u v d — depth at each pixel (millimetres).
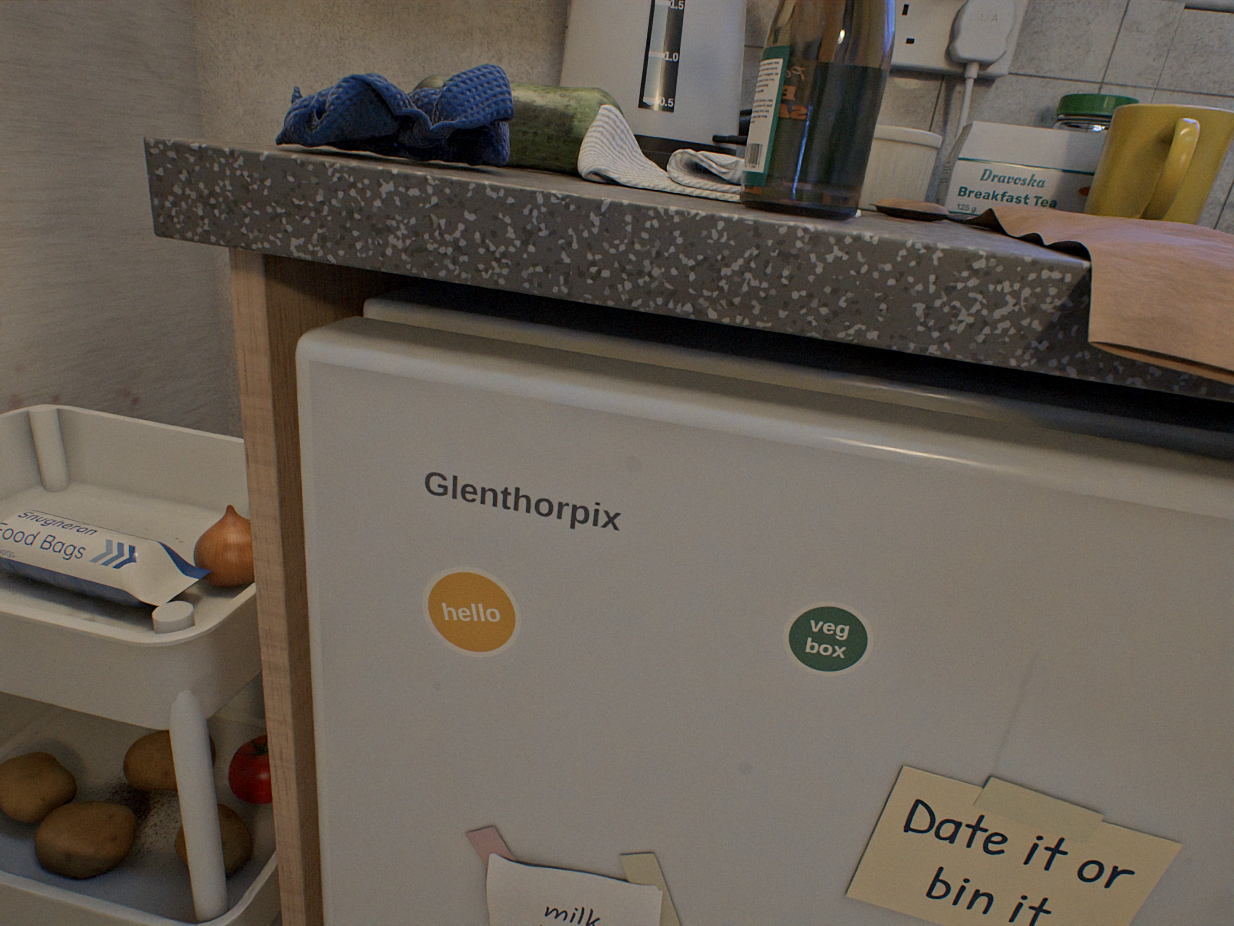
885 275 250
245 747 709
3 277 702
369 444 321
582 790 368
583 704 349
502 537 325
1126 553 276
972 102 746
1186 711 294
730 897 375
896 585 298
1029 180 624
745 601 314
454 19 817
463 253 275
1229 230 744
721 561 309
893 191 565
